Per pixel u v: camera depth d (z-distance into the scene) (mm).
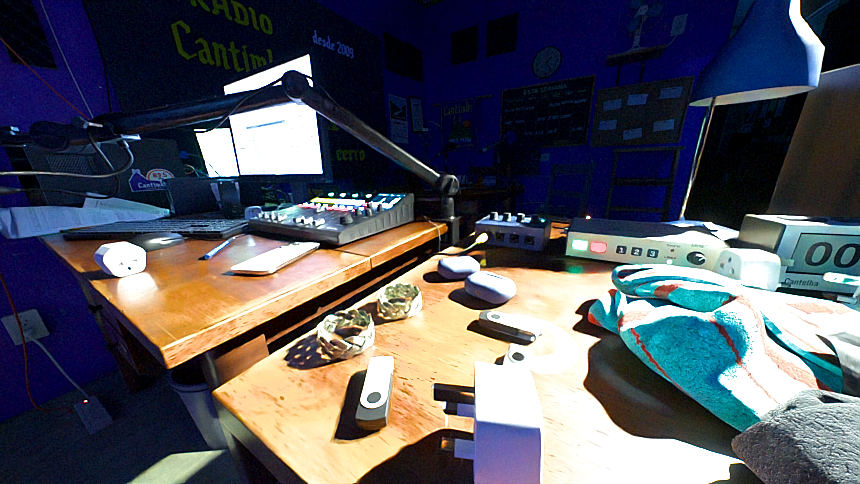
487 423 115
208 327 276
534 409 117
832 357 177
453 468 141
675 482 132
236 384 201
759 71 382
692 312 176
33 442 944
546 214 2333
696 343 166
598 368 205
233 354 340
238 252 525
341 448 153
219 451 891
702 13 1934
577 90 2414
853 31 1993
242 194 1122
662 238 374
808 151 416
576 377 197
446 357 221
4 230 721
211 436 868
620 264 404
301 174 808
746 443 125
